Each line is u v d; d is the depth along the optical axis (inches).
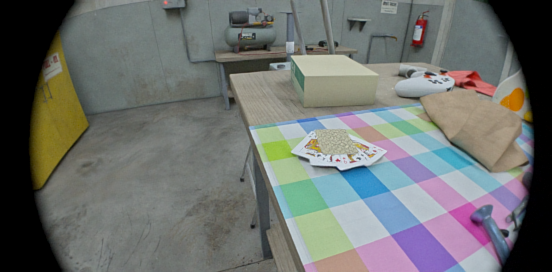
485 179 9.07
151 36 93.28
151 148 74.06
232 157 69.22
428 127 13.41
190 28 96.75
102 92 98.10
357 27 119.60
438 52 111.65
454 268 5.78
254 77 23.55
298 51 96.31
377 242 6.76
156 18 90.19
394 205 8.06
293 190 8.82
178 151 72.36
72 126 75.21
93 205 51.12
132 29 89.22
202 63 106.44
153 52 96.99
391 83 21.68
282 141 12.07
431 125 13.65
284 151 11.22
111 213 49.28
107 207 50.83
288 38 83.04
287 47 85.09
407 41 130.78
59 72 67.99
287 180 9.34
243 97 18.28
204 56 105.04
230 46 96.11
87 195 54.03
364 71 16.16
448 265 5.89
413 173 9.62
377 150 10.51
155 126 88.32
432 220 7.37
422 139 12.15
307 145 10.90
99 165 65.61
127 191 55.93
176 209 51.13
